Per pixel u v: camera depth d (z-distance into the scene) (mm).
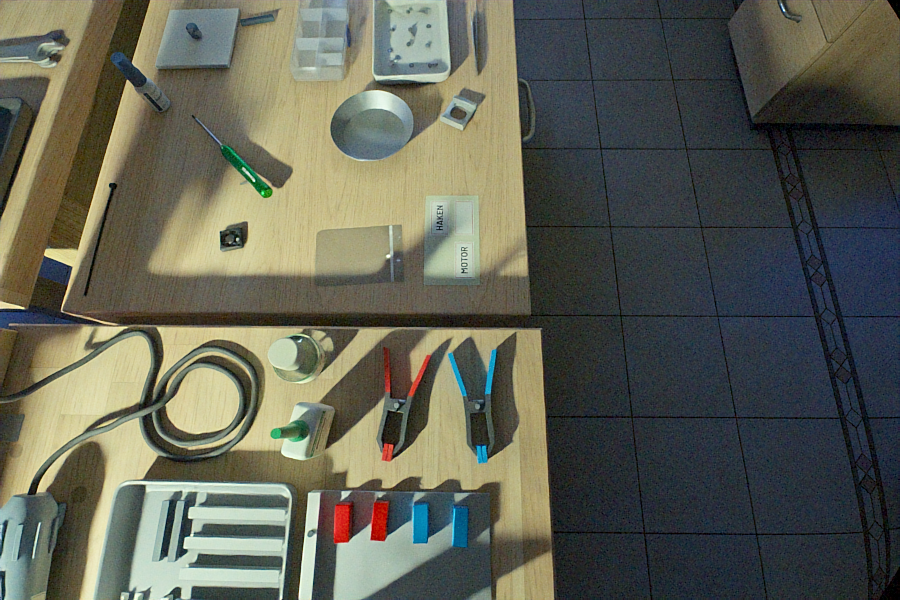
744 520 1075
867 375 1171
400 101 487
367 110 501
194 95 527
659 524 1078
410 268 451
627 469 1119
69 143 483
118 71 624
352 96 488
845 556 1042
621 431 1147
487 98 513
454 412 359
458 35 544
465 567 322
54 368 379
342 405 363
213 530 334
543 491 339
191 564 326
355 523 333
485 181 480
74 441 344
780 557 1048
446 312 436
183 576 317
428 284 445
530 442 350
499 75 523
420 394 364
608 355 1209
